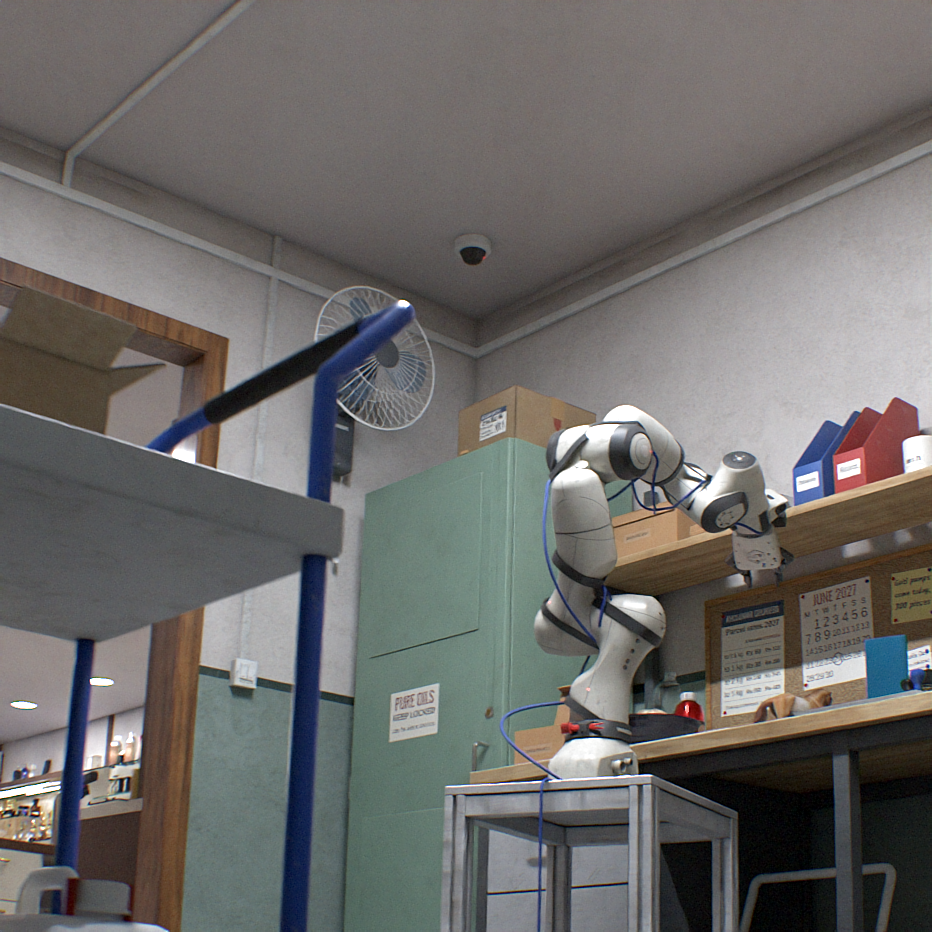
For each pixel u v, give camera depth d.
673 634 3.973
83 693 1.536
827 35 3.471
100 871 4.176
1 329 1.327
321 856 4.070
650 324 4.330
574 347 4.562
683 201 4.222
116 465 1.134
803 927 3.358
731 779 3.303
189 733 3.878
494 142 3.968
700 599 3.930
